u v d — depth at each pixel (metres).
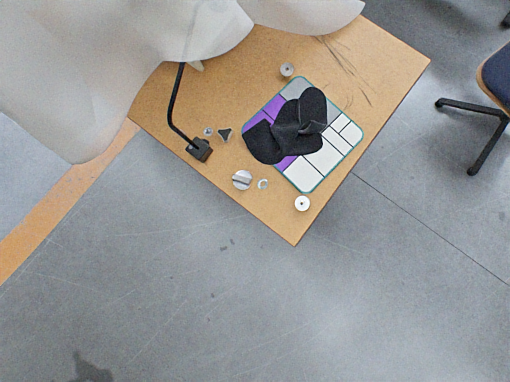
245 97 1.032
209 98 1.032
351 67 1.051
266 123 1.000
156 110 1.024
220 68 1.053
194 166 0.986
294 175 0.973
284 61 1.057
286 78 1.045
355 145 0.991
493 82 1.348
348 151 0.988
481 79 1.396
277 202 0.961
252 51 1.065
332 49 1.065
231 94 1.034
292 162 0.982
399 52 1.061
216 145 0.999
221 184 0.973
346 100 1.027
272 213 0.954
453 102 1.763
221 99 1.031
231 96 1.033
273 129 0.988
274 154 0.981
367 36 1.074
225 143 1.000
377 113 1.017
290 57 1.060
